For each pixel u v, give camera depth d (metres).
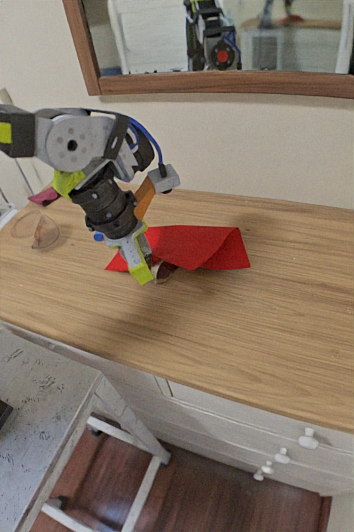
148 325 0.469
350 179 0.552
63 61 0.579
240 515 0.931
